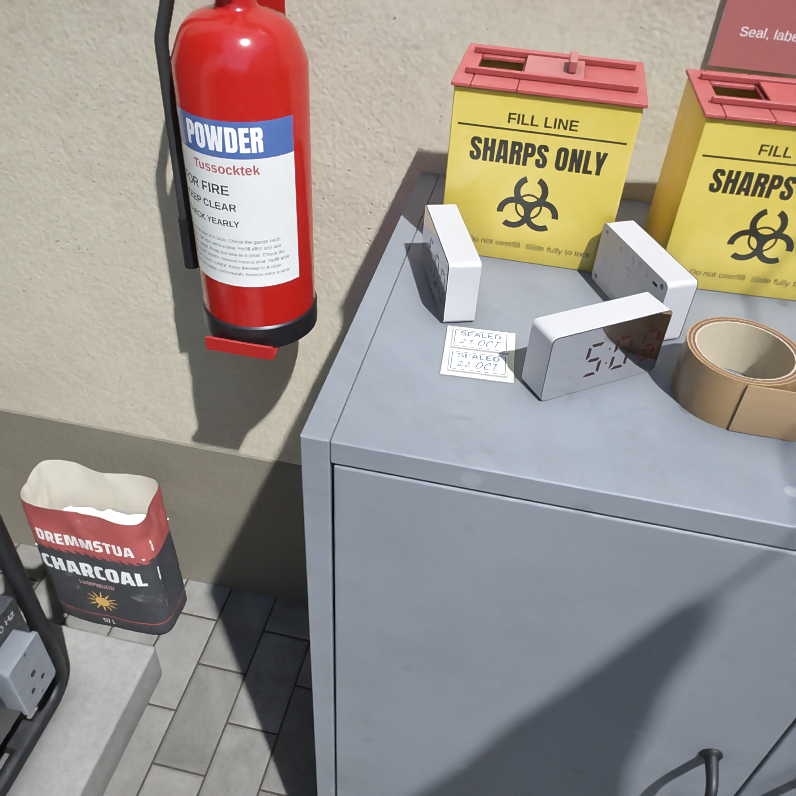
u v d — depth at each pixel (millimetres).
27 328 1279
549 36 828
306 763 1371
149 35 920
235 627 1575
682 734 724
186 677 1486
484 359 655
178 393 1301
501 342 675
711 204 708
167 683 1474
